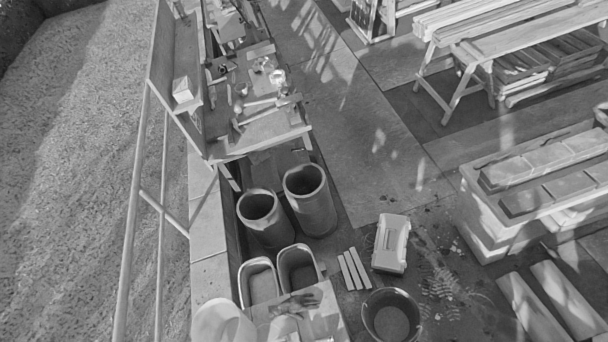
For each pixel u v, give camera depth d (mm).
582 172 1612
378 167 2746
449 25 2617
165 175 2134
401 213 2444
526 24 2485
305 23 4614
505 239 1815
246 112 2253
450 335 1884
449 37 2526
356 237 2405
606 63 2842
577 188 1567
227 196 2525
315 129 3209
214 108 2296
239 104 2235
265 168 2747
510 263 2051
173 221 2026
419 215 2400
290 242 2463
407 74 3413
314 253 2402
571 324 1758
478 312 1924
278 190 2569
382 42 3901
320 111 3359
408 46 3718
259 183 2658
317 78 3727
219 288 1861
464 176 1854
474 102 2969
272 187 2602
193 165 2560
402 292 1880
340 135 3080
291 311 1327
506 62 3189
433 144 2765
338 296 2169
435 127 2886
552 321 1761
